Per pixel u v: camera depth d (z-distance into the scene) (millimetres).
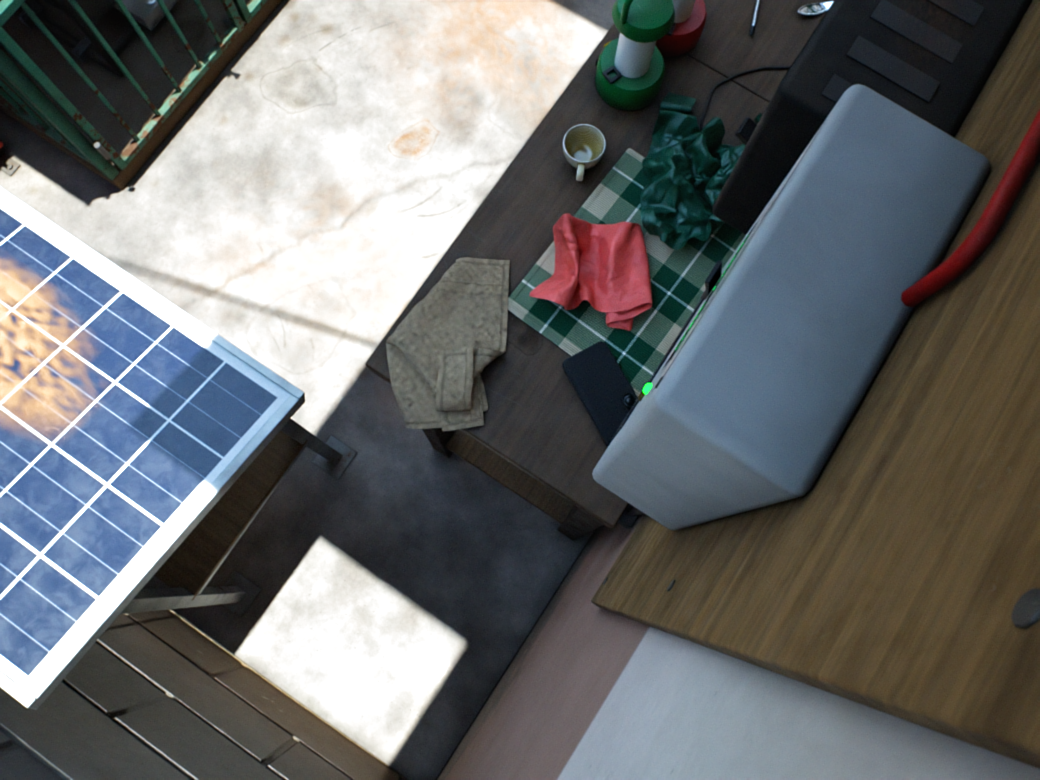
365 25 2328
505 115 2273
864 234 424
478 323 1248
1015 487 217
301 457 2055
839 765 246
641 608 649
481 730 1561
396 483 2046
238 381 1209
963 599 208
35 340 1183
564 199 1302
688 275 1274
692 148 1271
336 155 2237
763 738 311
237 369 1217
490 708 1687
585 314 1257
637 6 1150
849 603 275
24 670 996
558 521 1858
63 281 1231
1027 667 168
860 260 421
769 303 415
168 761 1248
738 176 725
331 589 1986
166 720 1372
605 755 529
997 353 284
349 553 2006
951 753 199
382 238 2186
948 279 378
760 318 413
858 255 422
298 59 2300
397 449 2064
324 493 2037
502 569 2005
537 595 1993
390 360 1231
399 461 2058
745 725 337
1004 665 176
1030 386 245
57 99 1804
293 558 2001
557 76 2303
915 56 608
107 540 1080
